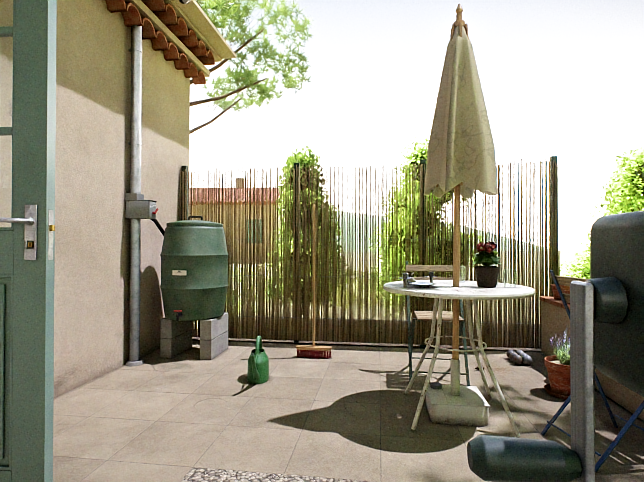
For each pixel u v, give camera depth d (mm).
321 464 1751
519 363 3179
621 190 3495
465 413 2128
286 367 3126
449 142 2149
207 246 3323
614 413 2283
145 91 3476
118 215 3115
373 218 3801
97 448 1885
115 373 2976
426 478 1647
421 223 3739
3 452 1319
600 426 2120
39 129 1315
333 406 2376
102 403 2417
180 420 2186
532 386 2715
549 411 2308
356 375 2938
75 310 2673
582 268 3622
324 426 2115
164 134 3784
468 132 2183
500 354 3503
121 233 3151
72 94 2647
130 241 3195
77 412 2288
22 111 1318
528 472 267
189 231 3284
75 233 2673
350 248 3828
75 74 2673
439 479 1640
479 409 2119
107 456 1814
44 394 1306
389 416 2239
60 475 1665
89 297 2802
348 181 3838
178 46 3742
